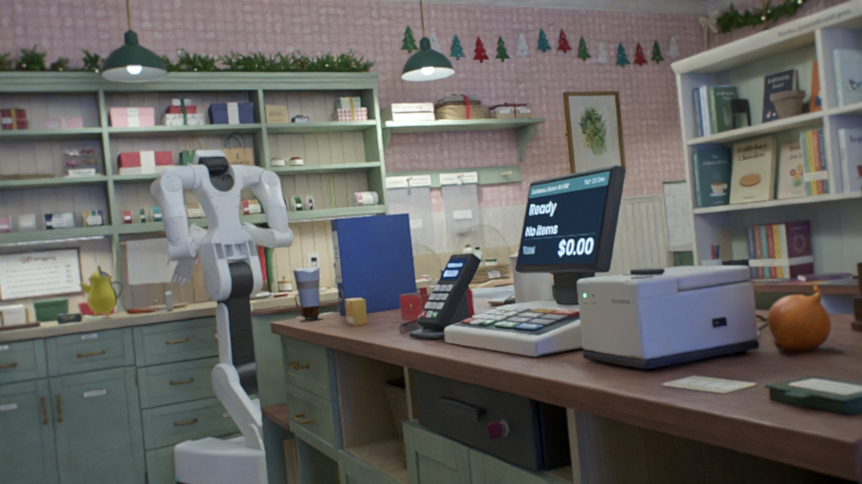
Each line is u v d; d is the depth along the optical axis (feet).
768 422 2.376
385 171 15.779
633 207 18.402
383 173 14.871
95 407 11.507
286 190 14.855
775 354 3.454
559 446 3.799
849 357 3.228
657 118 18.808
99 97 12.798
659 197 18.699
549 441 3.776
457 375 4.213
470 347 4.624
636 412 2.911
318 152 15.146
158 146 13.900
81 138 13.226
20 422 11.090
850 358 3.205
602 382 3.219
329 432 6.716
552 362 3.821
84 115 13.405
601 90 18.128
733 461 3.903
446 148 16.378
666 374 3.253
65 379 11.333
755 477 3.962
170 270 13.344
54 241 13.146
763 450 2.392
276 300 12.595
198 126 13.459
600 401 3.102
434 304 5.302
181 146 14.067
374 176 15.194
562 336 4.039
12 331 11.006
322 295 12.922
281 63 14.038
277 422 8.289
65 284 13.177
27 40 13.115
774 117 9.681
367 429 6.608
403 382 6.640
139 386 11.754
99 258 13.433
